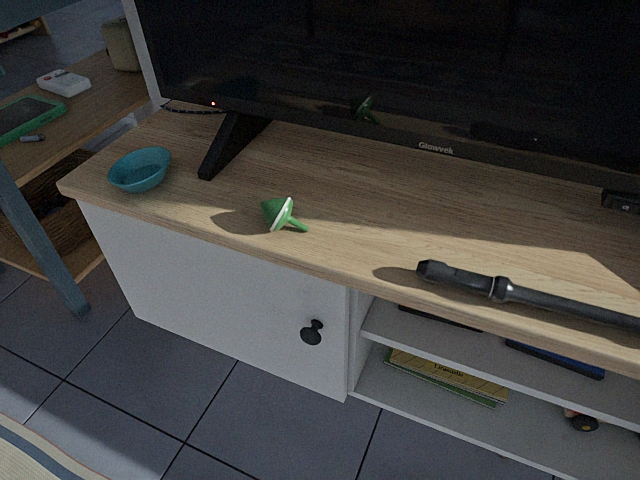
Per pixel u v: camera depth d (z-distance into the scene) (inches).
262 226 24.24
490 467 32.32
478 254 22.21
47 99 42.43
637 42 17.38
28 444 34.22
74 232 43.16
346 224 24.15
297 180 27.21
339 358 27.91
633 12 16.83
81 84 44.26
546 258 21.86
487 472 32.08
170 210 25.49
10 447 34.07
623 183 21.20
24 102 42.12
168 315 34.74
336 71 23.80
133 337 41.64
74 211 42.28
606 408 23.34
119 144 30.99
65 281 40.44
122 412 36.29
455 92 21.83
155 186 27.23
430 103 22.74
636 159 20.22
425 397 31.23
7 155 36.40
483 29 19.49
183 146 30.50
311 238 23.43
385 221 24.23
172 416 35.93
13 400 37.22
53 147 37.05
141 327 42.45
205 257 26.87
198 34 25.94
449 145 23.84
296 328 27.75
